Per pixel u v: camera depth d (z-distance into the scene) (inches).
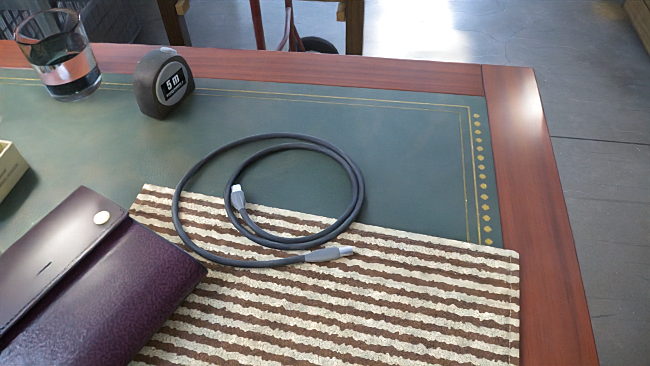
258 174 20.26
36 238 16.77
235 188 19.08
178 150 21.31
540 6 84.62
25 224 18.90
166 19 70.32
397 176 19.97
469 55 75.47
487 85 23.59
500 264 16.96
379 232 18.00
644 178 58.36
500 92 23.22
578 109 66.78
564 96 68.64
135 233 16.90
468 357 14.87
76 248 16.25
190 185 19.98
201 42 79.91
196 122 22.46
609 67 72.85
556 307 16.00
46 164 21.02
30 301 15.00
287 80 24.25
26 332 14.65
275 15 84.61
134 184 20.10
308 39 65.76
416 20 82.33
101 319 14.80
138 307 15.08
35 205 19.52
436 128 21.74
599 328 46.26
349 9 65.16
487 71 24.31
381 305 16.11
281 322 15.82
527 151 20.66
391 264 17.11
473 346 15.09
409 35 79.43
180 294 15.63
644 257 51.18
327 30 81.02
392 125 21.94
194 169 20.18
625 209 55.41
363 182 19.54
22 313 14.73
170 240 18.02
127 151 21.38
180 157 21.03
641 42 76.97
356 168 19.96
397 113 22.45
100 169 20.72
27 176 20.59
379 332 15.50
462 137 21.33
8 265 16.06
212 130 22.07
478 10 84.04
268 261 17.02
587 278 49.84
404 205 18.99
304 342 15.36
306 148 20.97
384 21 82.36
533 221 18.30
